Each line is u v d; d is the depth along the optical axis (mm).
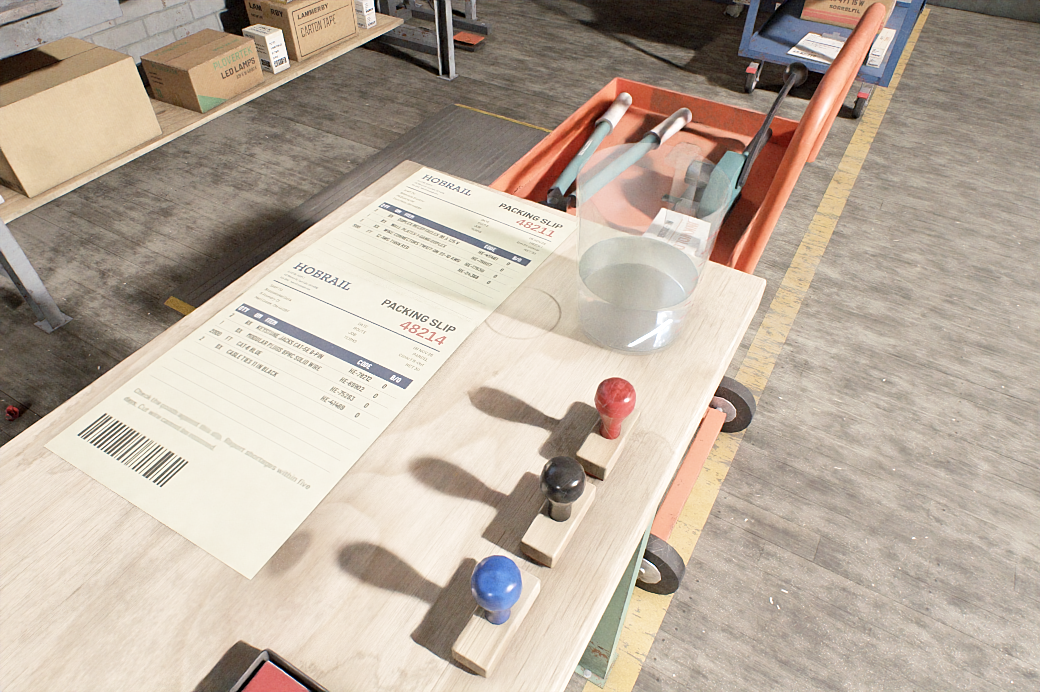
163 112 2323
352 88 2931
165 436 519
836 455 1568
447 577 442
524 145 2563
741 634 1271
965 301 1966
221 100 2367
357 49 3238
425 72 3059
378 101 2845
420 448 516
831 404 1679
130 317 1875
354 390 554
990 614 1304
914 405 1680
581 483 418
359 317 617
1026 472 1541
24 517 470
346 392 553
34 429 525
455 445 518
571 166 1031
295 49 2600
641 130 1170
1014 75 3112
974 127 2741
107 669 399
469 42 3209
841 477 1525
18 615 421
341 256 684
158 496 482
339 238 706
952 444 1595
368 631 417
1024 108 2870
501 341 600
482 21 3521
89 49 2069
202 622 420
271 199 2304
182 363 574
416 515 475
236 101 2390
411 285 653
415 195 766
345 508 478
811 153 1058
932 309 1939
